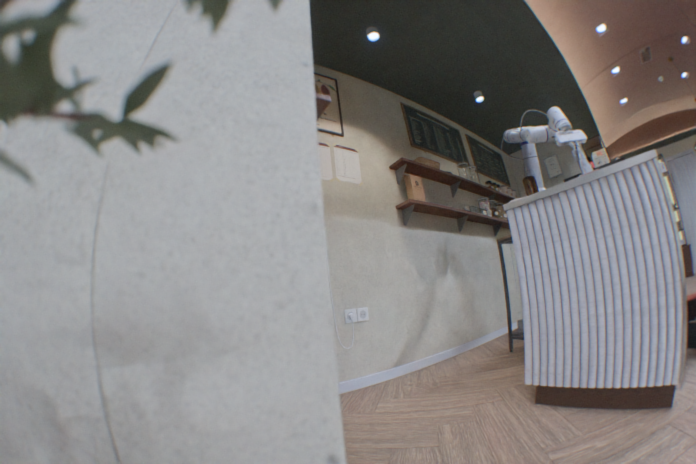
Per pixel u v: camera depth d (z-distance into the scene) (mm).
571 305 755
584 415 599
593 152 2596
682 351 316
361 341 1617
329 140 1797
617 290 589
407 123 2261
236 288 249
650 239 476
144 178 220
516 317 2665
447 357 1952
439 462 652
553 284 826
